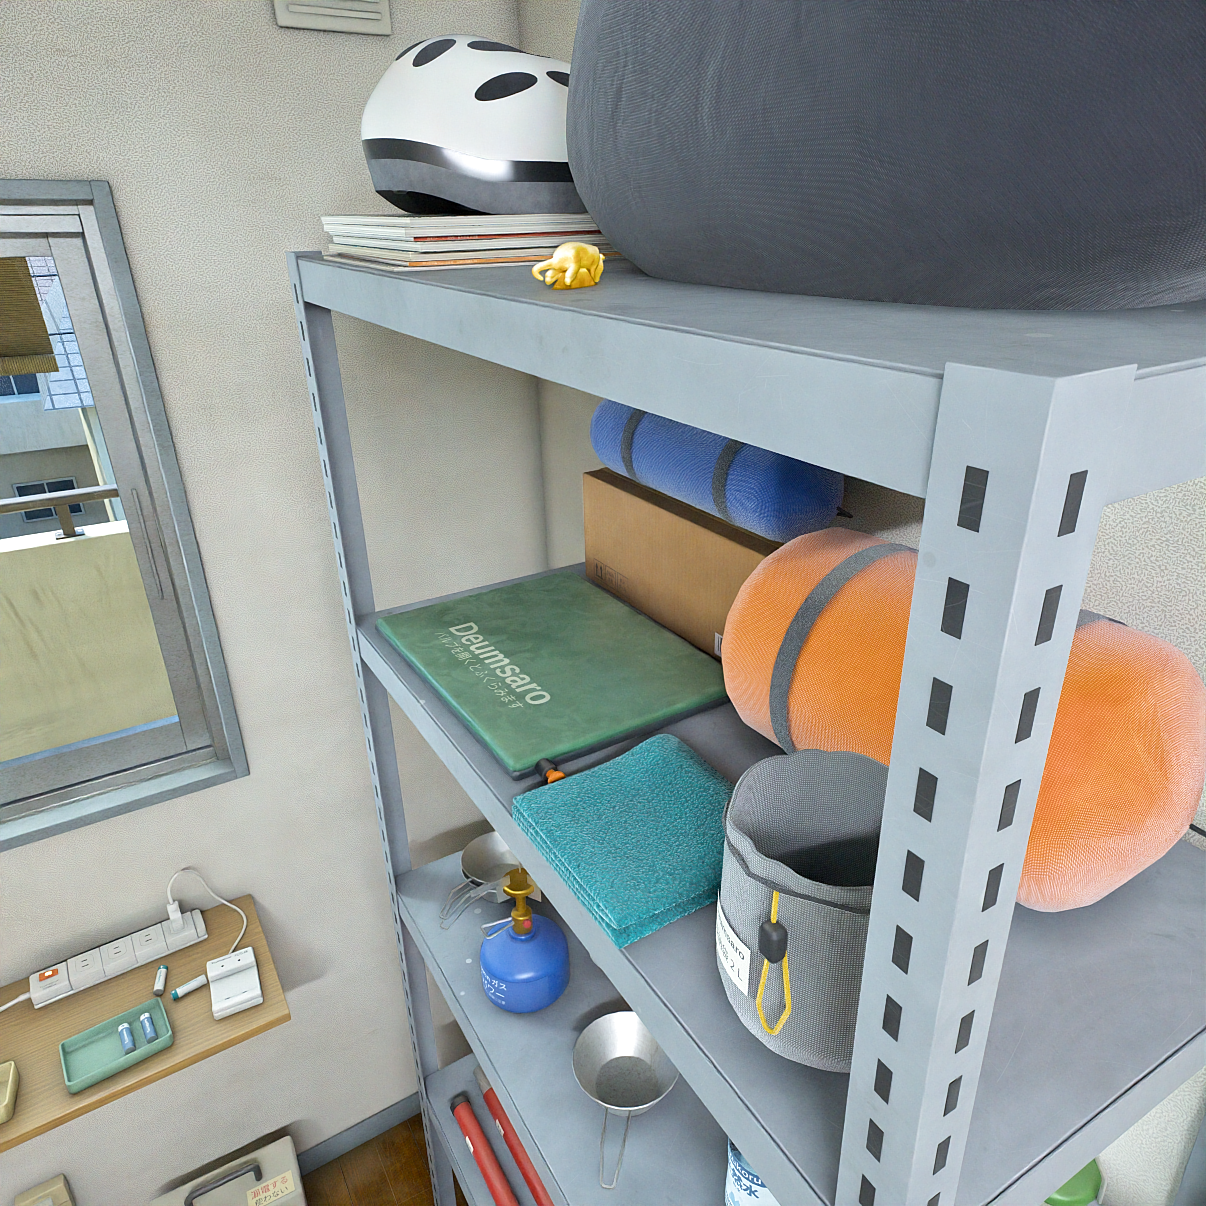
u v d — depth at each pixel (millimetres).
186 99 1141
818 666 689
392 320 718
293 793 1561
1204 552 669
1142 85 329
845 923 468
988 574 283
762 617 743
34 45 1053
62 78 1075
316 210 1259
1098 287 391
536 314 506
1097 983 592
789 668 710
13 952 1408
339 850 1653
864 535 775
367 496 1441
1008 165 366
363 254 805
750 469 880
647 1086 994
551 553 1643
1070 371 279
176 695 1476
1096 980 594
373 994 1818
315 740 1547
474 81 736
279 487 1364
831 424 329
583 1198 890
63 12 1056
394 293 699
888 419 306
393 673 996
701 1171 912
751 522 899
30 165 1086
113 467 1312
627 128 556
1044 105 349
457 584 1584
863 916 466
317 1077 1818
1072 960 609
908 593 674
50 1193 1569
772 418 356
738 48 459
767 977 508
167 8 1102
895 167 401
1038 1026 562
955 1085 384
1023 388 258
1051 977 596
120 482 1323
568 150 648
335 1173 1886
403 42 1244
